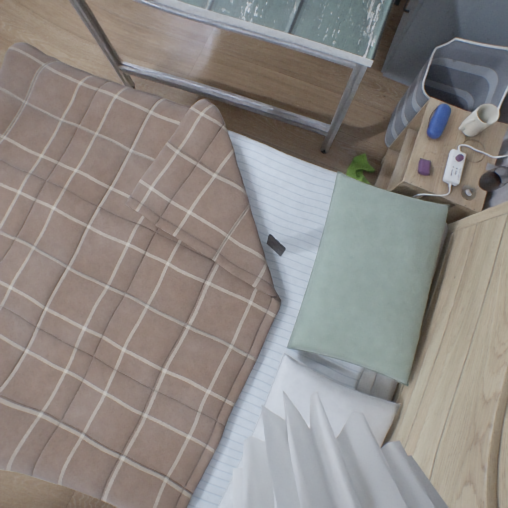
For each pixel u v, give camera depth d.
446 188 1.170
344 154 1.781
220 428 1.042
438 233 1.057
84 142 1.186
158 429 1.042
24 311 1.098
